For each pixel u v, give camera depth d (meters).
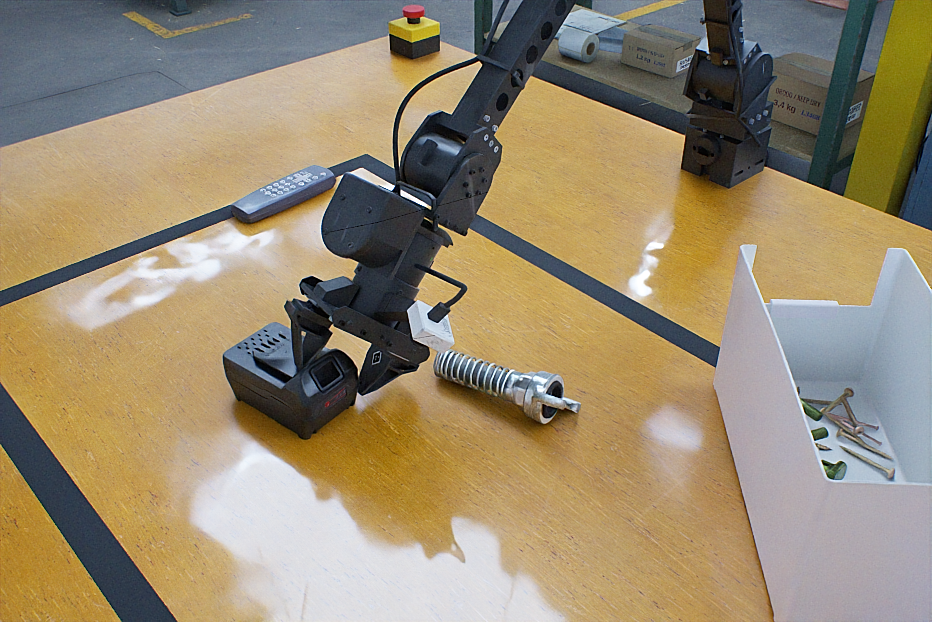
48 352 0.986
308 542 0.773
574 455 0.856
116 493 0.819
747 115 1.215
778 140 2.576
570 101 1.531
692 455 0.855
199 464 0.848
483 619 0.711
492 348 0.988
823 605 0.676
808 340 0.901
